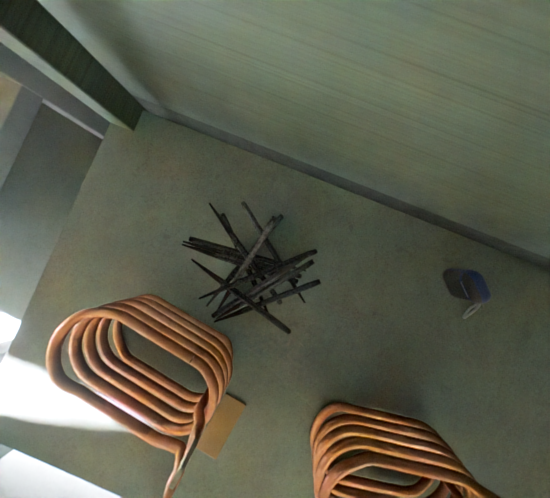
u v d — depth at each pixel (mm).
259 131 330
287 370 306
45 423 304
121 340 303
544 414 301
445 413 302
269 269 281
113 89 276
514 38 119
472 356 306
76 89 247
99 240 317
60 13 247
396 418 288
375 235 316
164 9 188
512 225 307
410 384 304
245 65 214
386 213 317
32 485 471
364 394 304
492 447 300
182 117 391
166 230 318
